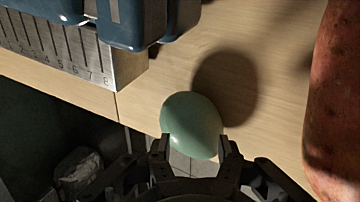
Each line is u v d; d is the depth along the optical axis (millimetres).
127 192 200
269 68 250
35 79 465
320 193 197
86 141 1898
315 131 185
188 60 290
